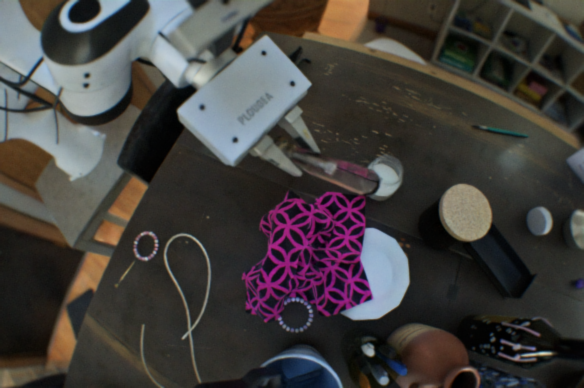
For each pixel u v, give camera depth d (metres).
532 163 0.508
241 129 0.260
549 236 0.440
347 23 2.059
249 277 0.415
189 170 0.542
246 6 0.158
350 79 0.613
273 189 0.515
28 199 0.905
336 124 0.564
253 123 0.265
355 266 0.445
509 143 0.530
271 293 0.380
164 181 0.536
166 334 0.418
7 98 0.326
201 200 0.514
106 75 0.191
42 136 0.458
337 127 0.561
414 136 0.545
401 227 0.474
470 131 0.545
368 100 0.586
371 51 1.051
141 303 0.440
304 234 0.384
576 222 0.435
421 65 1.012
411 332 0.346
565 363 0.327
